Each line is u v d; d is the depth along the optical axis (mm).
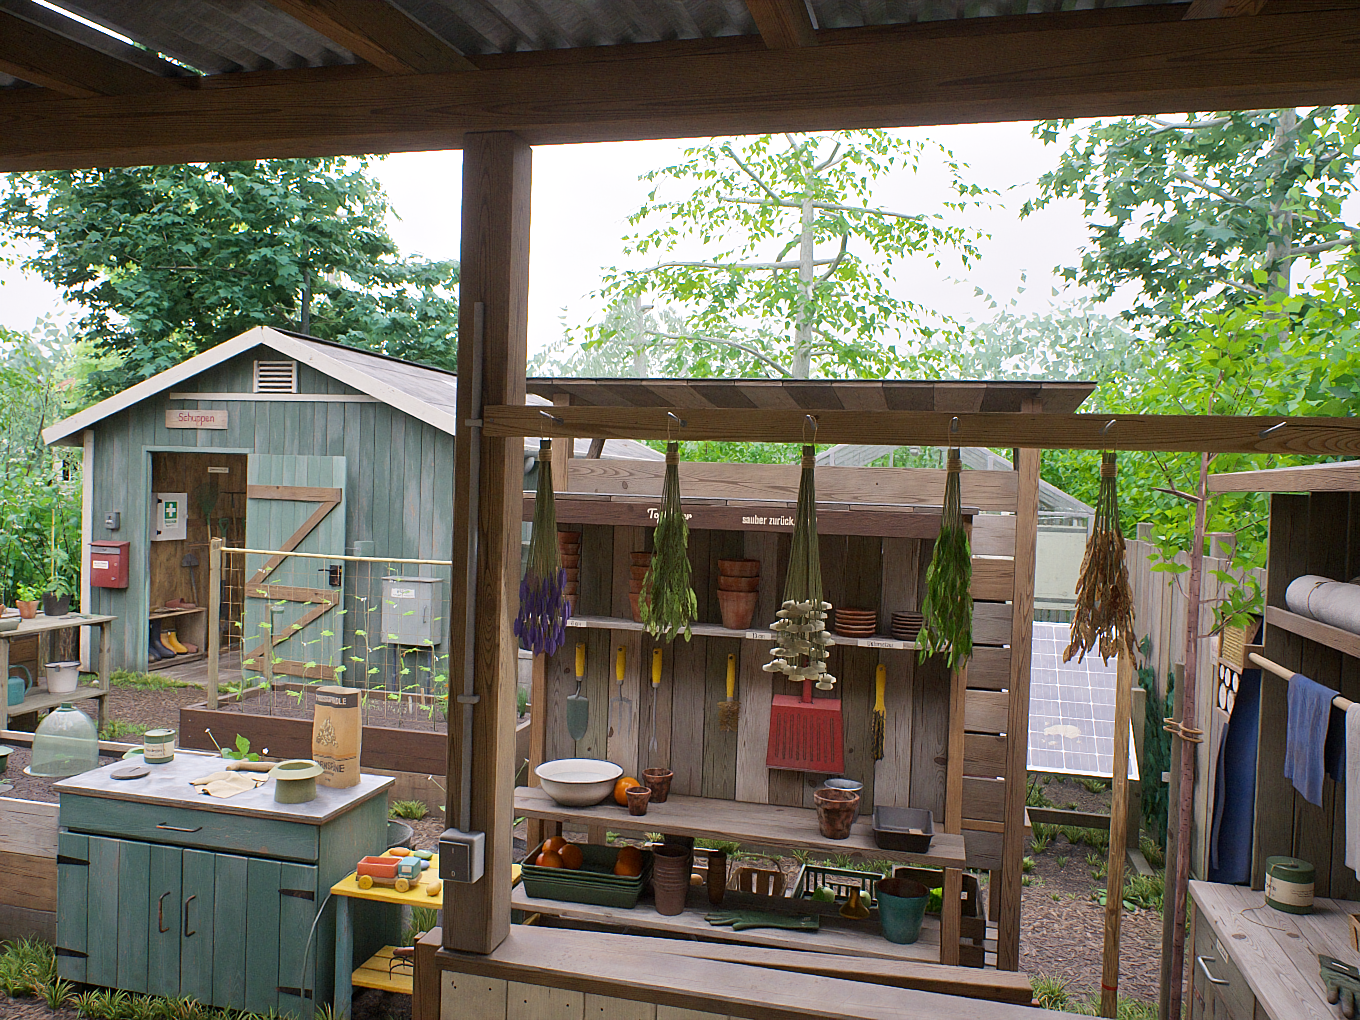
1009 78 1473
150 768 3749
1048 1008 3663
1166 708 5143
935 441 1484
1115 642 1362
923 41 1501
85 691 6986
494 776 1691
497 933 1724
